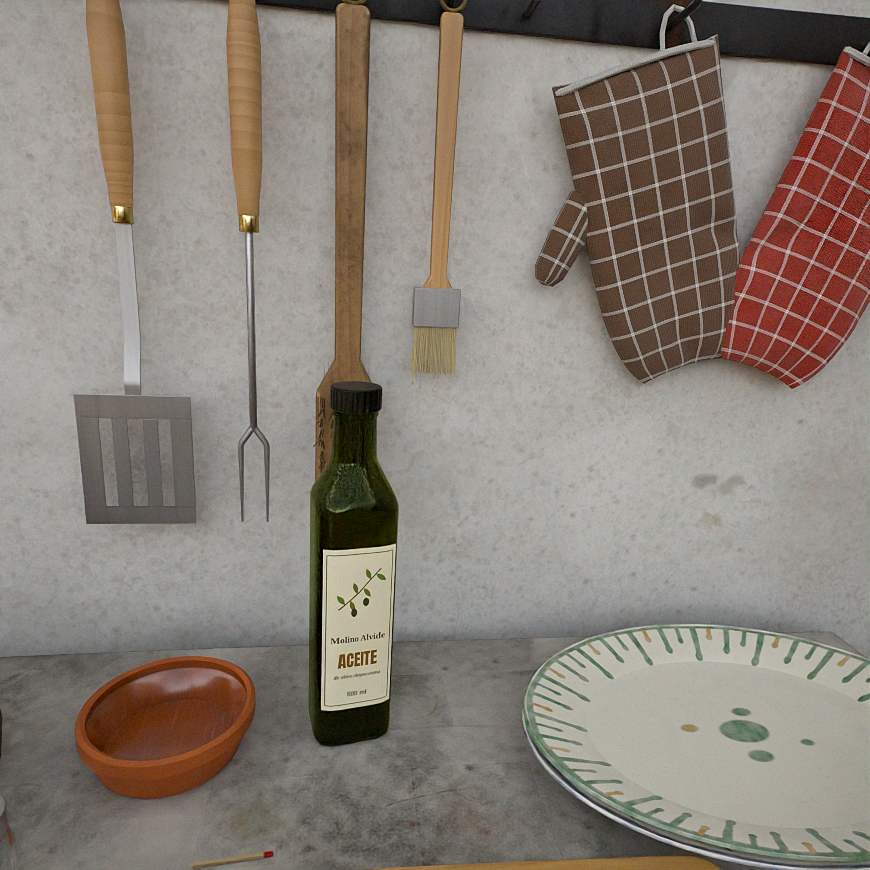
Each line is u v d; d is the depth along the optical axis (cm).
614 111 53.0
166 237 54.6
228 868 40.1
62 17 49.7
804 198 56.9
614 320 58.5
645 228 56.1
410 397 61.3
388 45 53.1
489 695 57.0
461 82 54.5
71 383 56.8
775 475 69.1
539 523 66.8
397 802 45.5
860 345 66.2
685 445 66.7
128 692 51.1
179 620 64.2
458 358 60.9
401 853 41.7
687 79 53.6
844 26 56.9
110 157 49.1
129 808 44.0
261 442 60.5
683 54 53.6
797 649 61.7
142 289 55.5
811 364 61.4
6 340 55.2
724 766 48.3
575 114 53.4
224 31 51.3
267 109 53.1
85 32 50.1
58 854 40.6
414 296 55.3
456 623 68.7
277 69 52.4
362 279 54.9
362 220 53.4
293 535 63.4
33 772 46.5
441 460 63.4
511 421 63.3
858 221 58.2
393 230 57.0
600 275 57.4
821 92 58.9
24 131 51.3
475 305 59.7
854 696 57.2
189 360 57.6
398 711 54.3
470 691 57.4
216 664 53.2
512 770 48.9
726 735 51.5
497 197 57.4
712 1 55.6
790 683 58.6
